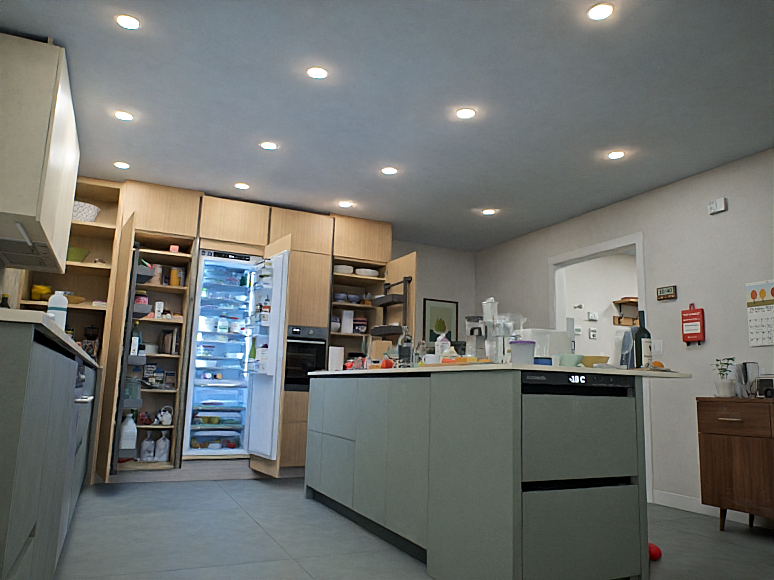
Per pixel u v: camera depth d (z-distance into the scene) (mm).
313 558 2726
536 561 2076
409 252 6636
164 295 5359
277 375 4580
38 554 1410
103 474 4068
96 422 4500
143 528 3166
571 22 2623
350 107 3497
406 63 3003
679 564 2794
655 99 3278
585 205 5164
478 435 2299
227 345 5499
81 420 2888
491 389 2251
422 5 2542
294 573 2497
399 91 3290
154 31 2788
